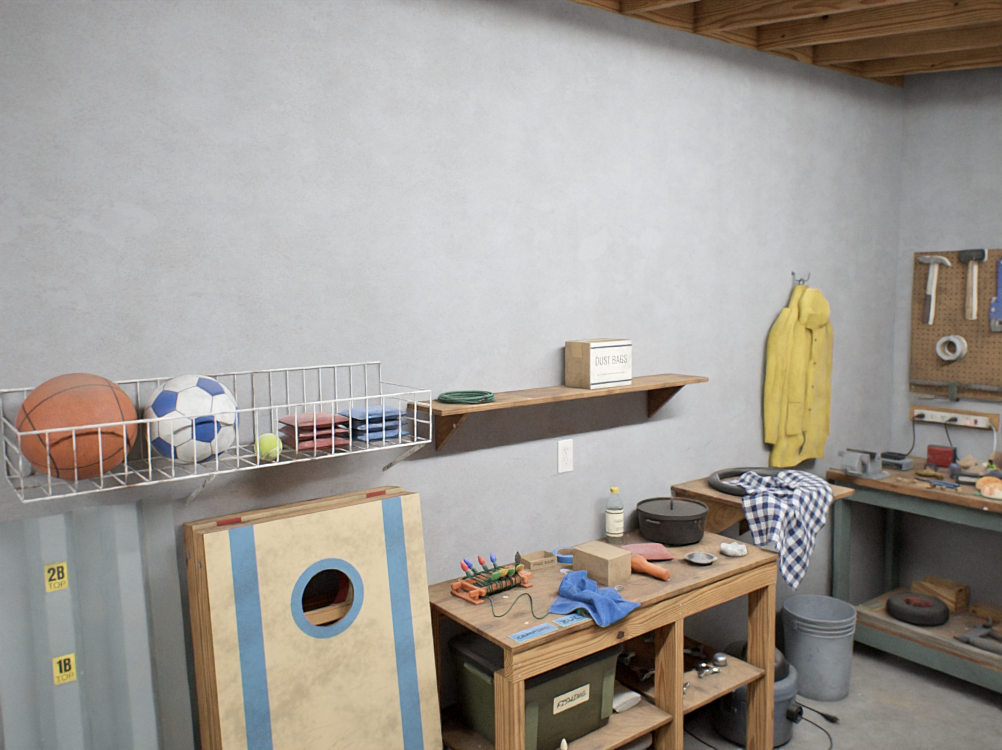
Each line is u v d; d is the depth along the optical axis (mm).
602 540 3040
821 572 4013
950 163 3998
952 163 3991
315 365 2319
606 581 2579
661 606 2523
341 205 2332
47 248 1896
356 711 2192
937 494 3527
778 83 3526
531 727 2343
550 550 2916
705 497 3147
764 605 2891
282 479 2283
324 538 2168
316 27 2251
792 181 3640
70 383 1763
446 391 2596
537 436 2841
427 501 2582
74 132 1913
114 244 1981
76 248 1932
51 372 1919
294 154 2238
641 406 3151
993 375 3886
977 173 3905
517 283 2739
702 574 2675
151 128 2013
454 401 2457
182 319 2089
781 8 2867
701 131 3247
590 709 2492
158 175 2030
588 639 2339
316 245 2295
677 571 2705
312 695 2122
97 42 1929
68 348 1937
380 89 2381
